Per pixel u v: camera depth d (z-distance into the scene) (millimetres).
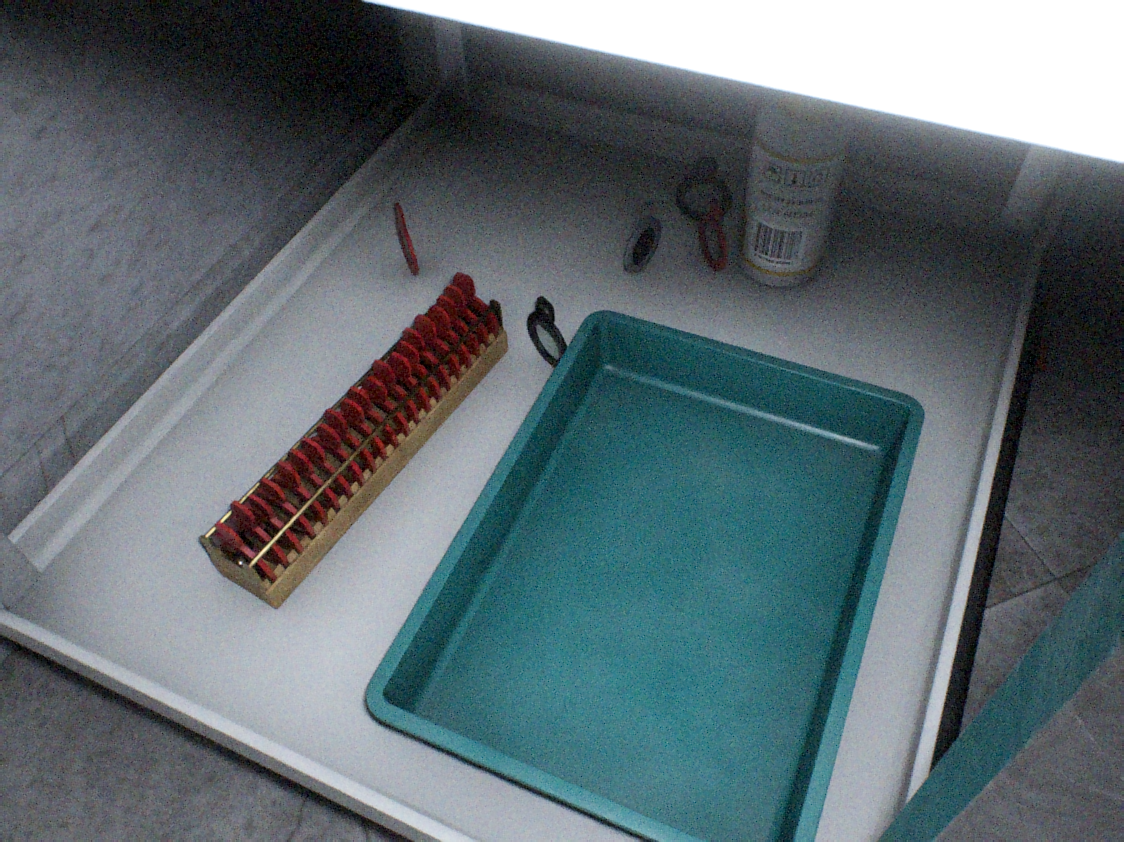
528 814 406
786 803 400
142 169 594
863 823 400
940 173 653
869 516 487
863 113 644
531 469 498
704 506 498
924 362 562
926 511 496
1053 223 644
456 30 670
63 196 546
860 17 76
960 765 188
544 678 440
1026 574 614
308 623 466
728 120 693
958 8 72
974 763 177
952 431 529
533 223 653
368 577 482
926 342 572
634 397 546
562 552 483
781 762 413
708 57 84
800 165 530
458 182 684
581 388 539
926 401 543
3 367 545
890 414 500
